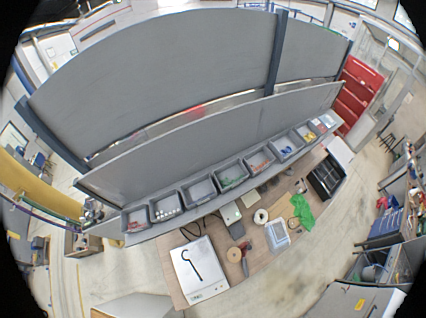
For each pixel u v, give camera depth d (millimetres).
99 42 182
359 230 1283
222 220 896
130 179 442
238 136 607
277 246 749
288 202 933
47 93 153
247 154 619
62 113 215
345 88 1919
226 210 805
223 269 703
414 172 687
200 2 1612
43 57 794
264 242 786
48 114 181
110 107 309
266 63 466
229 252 726
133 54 253
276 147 694
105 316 440
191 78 390
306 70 592
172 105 428
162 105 408
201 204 542
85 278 999
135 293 1037
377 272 633
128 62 260
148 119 415
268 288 1139
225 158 669
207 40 320
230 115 485
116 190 455
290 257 1321
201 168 630
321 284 1023
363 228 1277
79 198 1793
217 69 407
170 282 645
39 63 756
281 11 298
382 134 2312
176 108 444
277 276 1210
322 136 738
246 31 339
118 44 214
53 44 1011
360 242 1172
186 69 360
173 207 532
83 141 313
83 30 969
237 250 730
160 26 238
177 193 526
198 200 539
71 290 784
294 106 631
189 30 278
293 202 925
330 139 1613
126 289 1076
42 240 938
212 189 576
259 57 433
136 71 288
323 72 672
